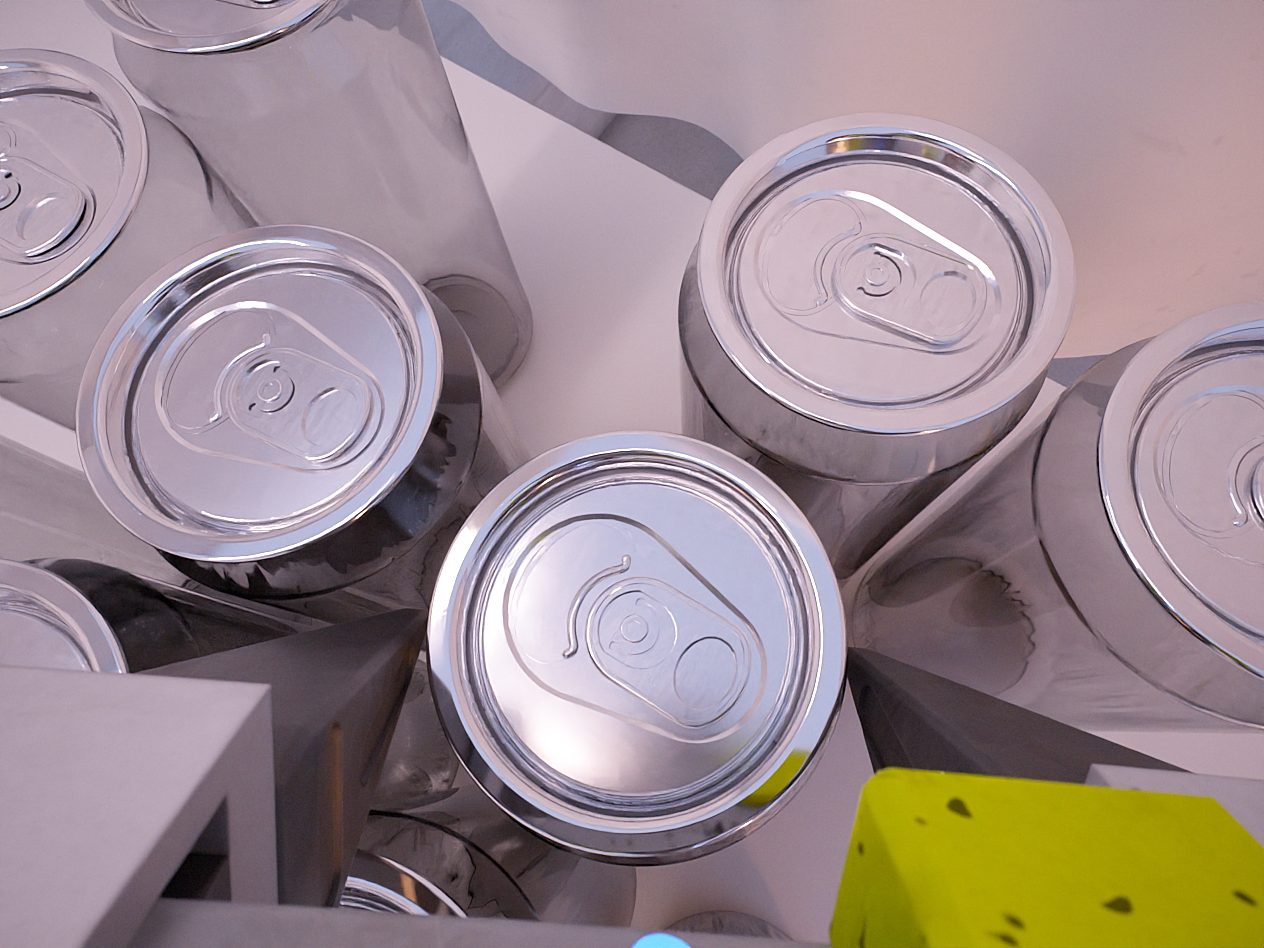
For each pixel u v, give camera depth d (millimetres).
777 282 134
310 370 133
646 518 122
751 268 135
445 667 113
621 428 308
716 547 120
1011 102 238
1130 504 114
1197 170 211
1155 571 111
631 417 309
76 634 118
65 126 154
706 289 129
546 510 126
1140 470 120
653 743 112
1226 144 202
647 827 105
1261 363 124
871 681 120
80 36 389
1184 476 119
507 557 122
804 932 250
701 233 133
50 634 122
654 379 313
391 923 50
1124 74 202
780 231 137
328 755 85
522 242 337
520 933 50
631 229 336
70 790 53
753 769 108
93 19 392
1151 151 211
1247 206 223
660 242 333
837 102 270
